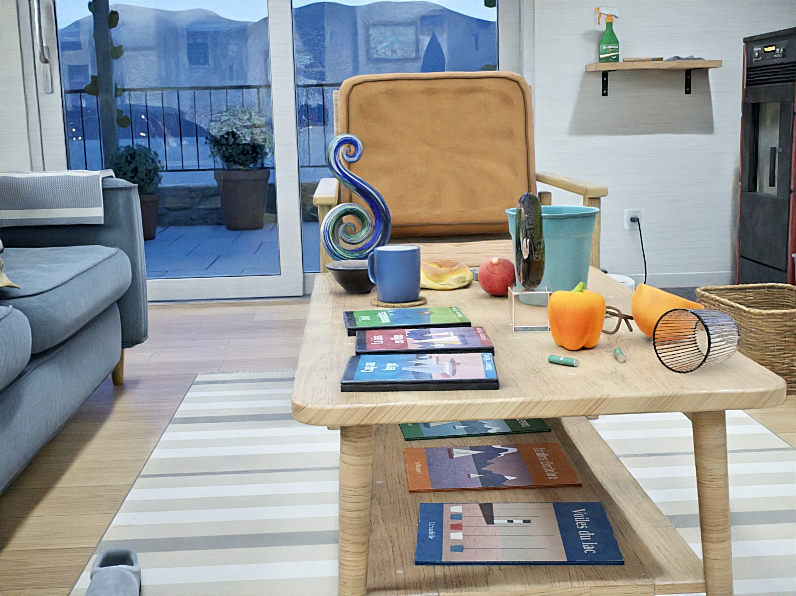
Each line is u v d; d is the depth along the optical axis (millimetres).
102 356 2486
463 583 1306
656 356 1351
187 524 1903
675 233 4351
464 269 1923
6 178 2784
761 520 1851
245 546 1797
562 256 1715
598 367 1301
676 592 1297
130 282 2745
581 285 1407
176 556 1763
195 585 1650
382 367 1272
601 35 4189
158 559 1753
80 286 2246
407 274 1751
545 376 1263
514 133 2911
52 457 2330
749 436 2329
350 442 1237
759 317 2614
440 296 1850
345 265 1954
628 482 1648
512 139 2916
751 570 1651
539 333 1513
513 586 1294
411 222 2885
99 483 2152
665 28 4197
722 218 4350
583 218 1708
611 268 4363
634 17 4183
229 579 1668
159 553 1777
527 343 1449
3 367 1714
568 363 1307
